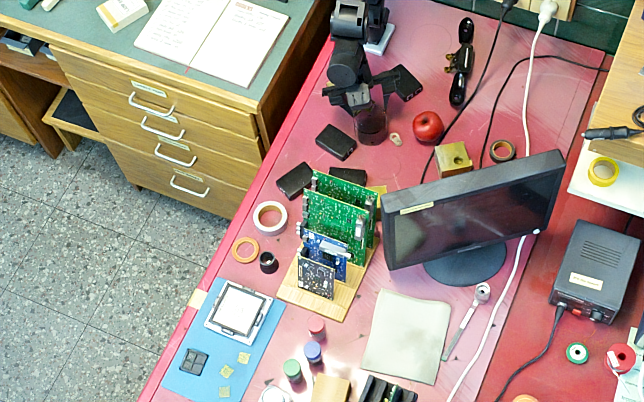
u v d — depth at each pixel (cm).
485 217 173.5
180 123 230.4
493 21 218.9
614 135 156.7
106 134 258.9
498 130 205.7
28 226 295.2
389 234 169.5
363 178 200.4
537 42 215.3
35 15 223.0
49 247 291.3
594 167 173.3
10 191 301.5
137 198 296.6
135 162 268.9
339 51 186.7
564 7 200.3
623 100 161.7
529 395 176.5
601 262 179.9
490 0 214.2
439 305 186.3
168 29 216.3
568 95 208.3
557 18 204.4
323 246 182.2
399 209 161.8
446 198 162.3
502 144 203.0
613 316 178.5
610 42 209.4
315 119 210.7
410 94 209.3
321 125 209.9
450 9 221.5
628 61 165.2
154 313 278.5
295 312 190.4
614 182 171.8
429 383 180.9
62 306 281.9
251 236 198.9
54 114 288.0
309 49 227.6
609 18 202.7
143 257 287.1
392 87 197.8
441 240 177.9
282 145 208.3
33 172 304.0
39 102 285.8
